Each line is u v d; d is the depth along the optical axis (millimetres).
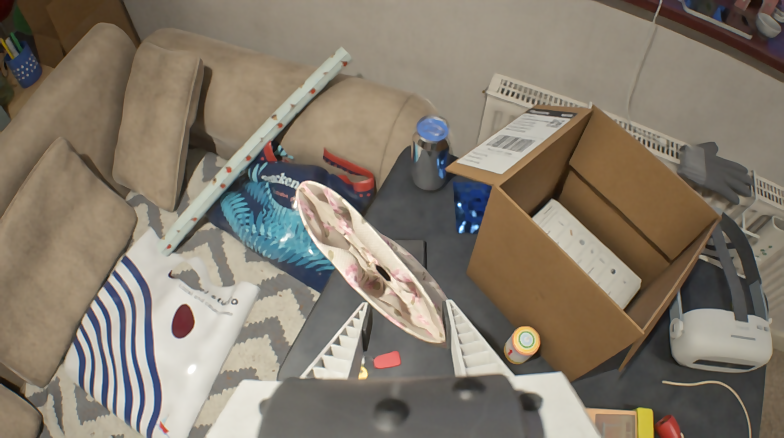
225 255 963
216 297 904
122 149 988
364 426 66
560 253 448
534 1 805
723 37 650
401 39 1014
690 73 766
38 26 1107
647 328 418
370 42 1057
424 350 617
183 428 741
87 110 931
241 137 1058
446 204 750
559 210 688
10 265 696
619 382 590
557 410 93
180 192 1065
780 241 775
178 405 754
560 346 551
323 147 978
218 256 969
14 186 768
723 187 776
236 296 889
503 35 896
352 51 1104
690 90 793
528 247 494
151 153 962
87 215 885
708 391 574
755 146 806
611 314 424
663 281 511
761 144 794
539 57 902
